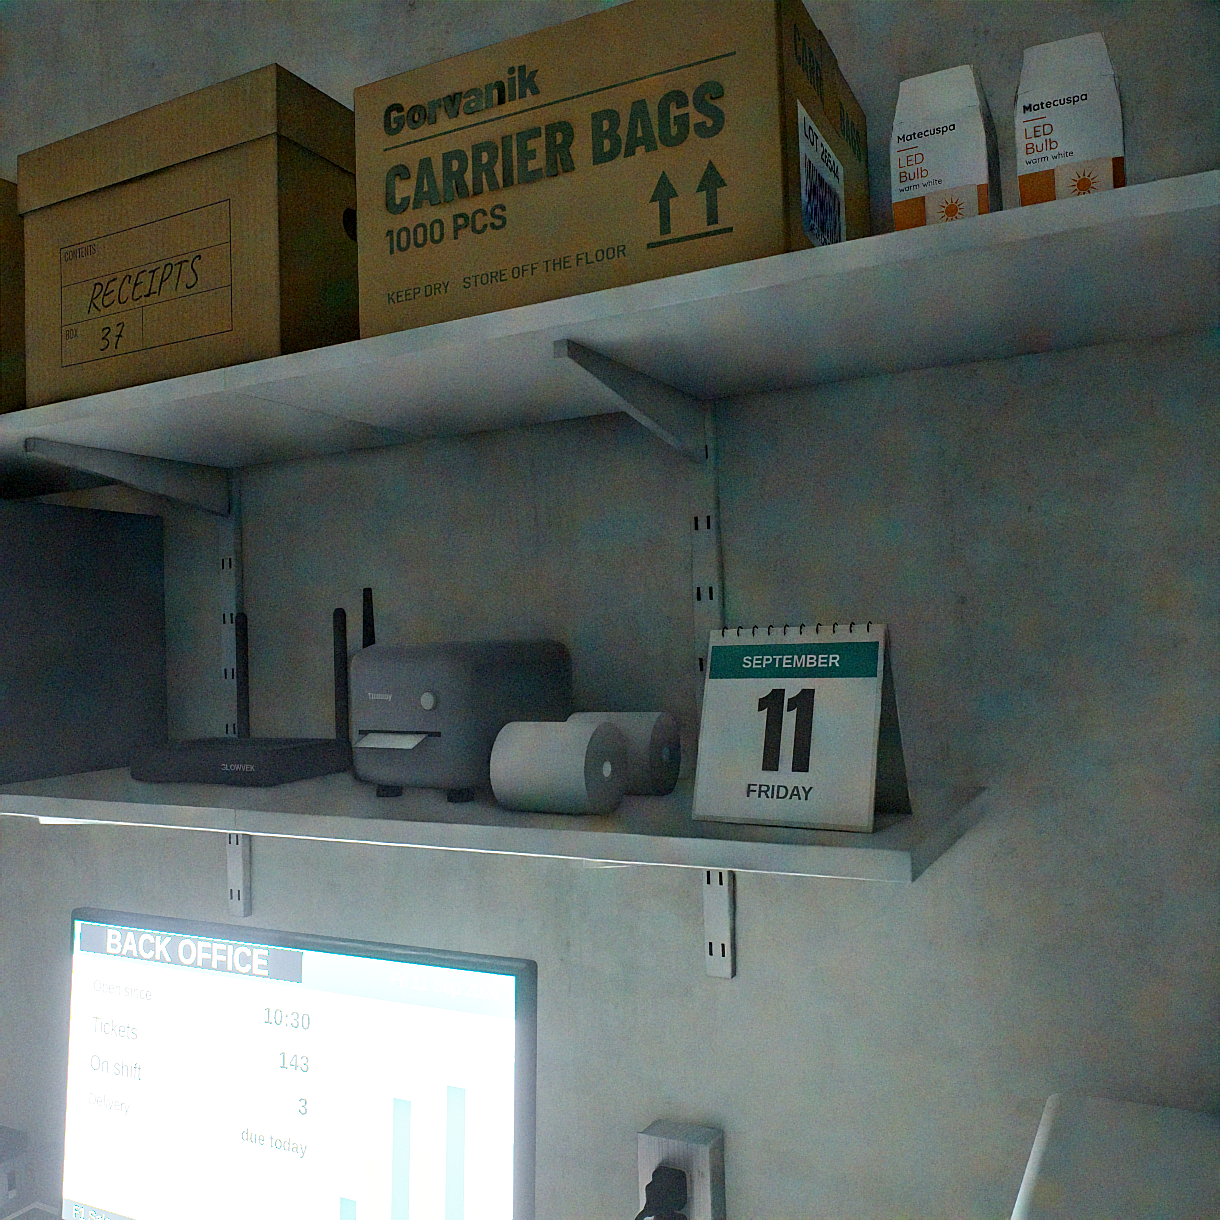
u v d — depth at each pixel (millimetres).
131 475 1157
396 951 930
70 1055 1089
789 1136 966
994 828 887
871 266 644
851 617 944
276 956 984
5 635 1115
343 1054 942
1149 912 833
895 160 697
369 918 1191
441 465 1150
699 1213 965
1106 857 847
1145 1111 725
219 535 1282
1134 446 840
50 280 1020
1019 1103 876
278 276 893
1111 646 847
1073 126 647
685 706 1017
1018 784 878
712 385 936
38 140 1474
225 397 920
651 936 1031
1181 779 823
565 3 1083
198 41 1329
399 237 820
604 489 1058
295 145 916
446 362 831
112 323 981
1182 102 825
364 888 1195
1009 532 883
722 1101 996
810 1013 958
